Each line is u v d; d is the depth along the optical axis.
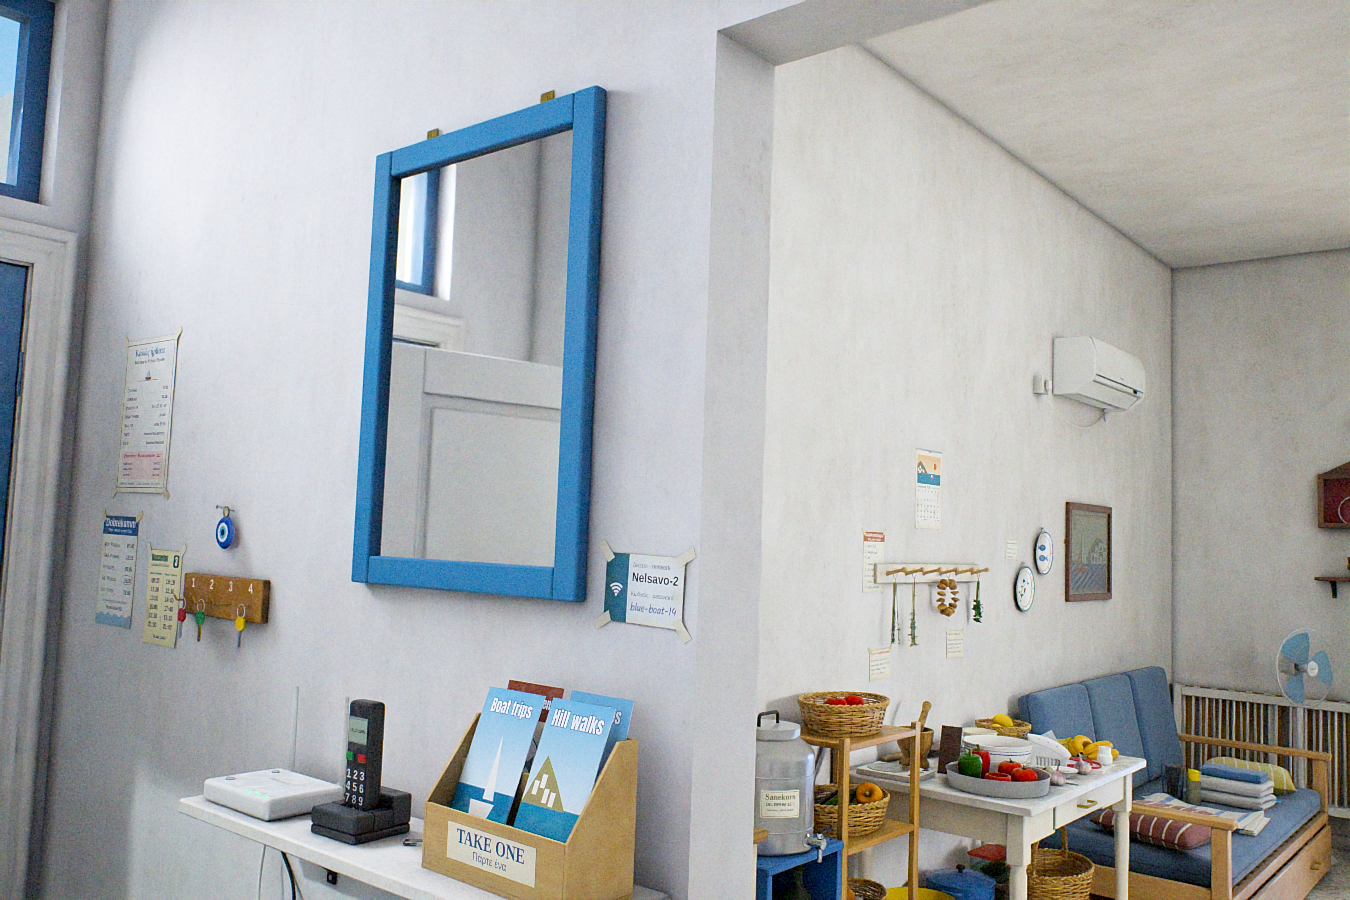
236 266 1.943
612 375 1.341
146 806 1.982
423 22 1.651
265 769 1.749
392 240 1.635
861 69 3.913
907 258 4.145
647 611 1.271
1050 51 3.902
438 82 1.614
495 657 1.431
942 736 3.766
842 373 3.760
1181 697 6.462
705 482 1.244
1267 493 6.382
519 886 1.168
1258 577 6.374
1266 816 4.905
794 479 3.515
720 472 1.266
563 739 1.233
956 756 3.719
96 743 2.129
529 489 1.402
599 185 1.370
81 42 2.347
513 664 1.408
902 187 4.128
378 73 1.714
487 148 1.502
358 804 1.404
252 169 1.937
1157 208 5.631
